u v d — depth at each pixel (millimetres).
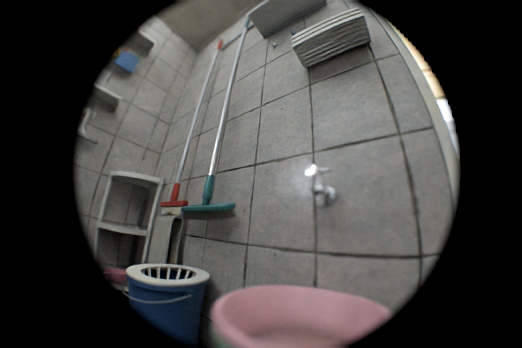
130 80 1036
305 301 315
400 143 341
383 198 329
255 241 474
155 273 505
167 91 1271
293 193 455
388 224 308
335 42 473
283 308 308
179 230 659
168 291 349
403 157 329
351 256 329
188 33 1429
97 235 753
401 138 343
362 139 394
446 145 278
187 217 614
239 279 462
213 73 1103
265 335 264
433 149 297
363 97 424
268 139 579
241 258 482
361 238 329
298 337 259
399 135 347
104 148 882
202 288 433
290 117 553
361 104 422
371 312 221
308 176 445
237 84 842
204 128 888
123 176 840
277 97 625
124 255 881
